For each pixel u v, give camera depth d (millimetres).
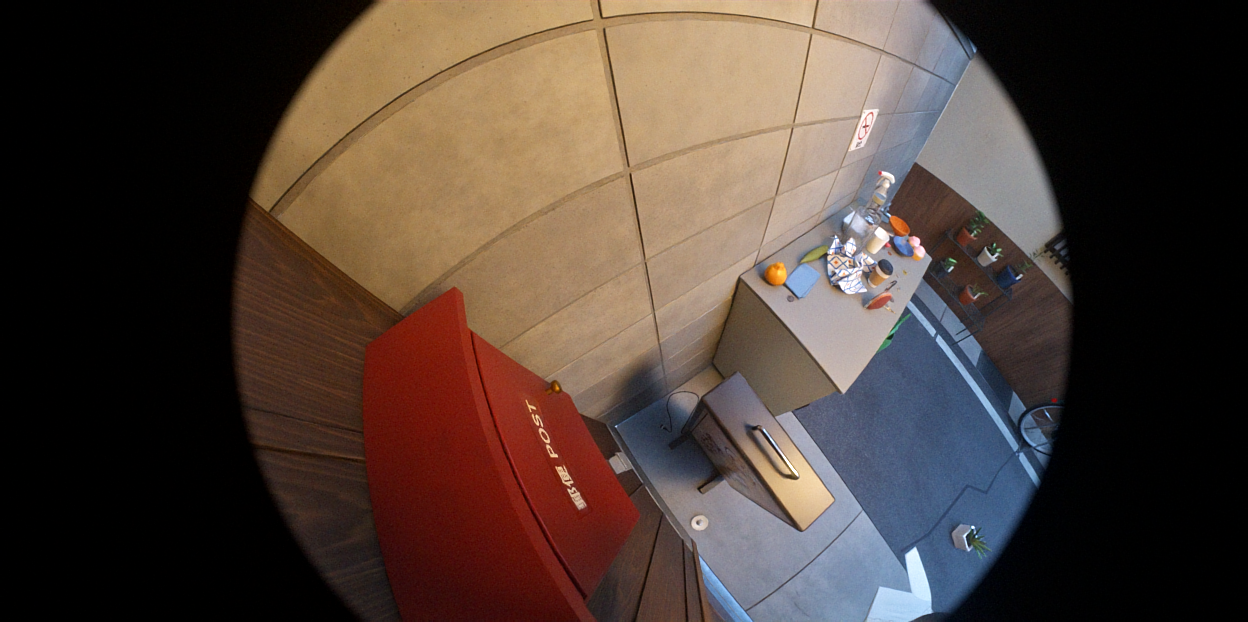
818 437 1288
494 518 107
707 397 540
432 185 186
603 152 281
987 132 646
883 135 627
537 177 259
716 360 1468
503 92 163
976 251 1096
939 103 698
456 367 158
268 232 76
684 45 201
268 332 69
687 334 940
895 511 930
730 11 175
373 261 187
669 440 1410
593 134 254
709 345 1237
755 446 475
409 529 91
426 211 200
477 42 114
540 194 279
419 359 160
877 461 1124
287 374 77
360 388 144
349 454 100
